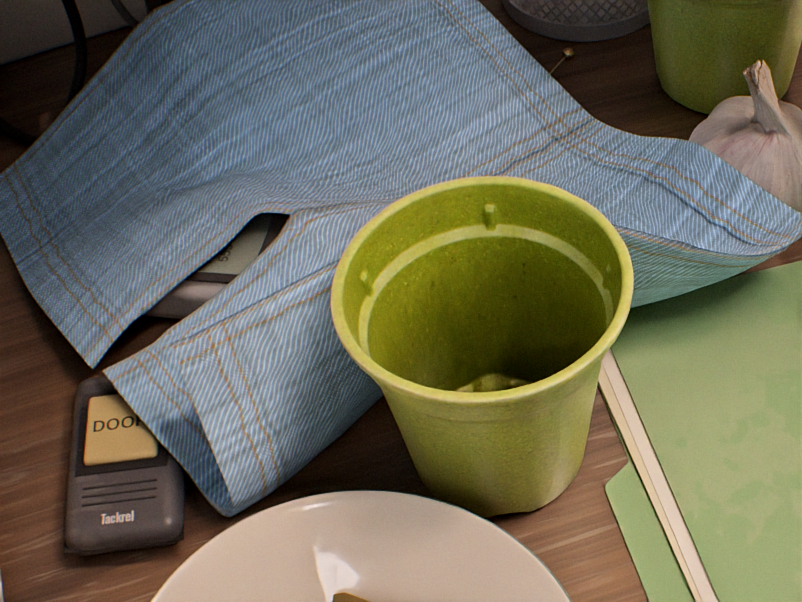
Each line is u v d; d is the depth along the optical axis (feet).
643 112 1.963
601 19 2.037
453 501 1.515
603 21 2.041
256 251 1.667
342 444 1.594
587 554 1.507
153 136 1.827
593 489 1.560
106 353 1.675
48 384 1.643
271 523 1.413
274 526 1.414
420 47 1.889
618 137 1.892
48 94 2.000
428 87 1.874
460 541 1.418
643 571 1.491
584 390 1.402
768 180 1.710
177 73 1.825
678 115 1.960
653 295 1.627
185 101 1.816
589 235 1.448
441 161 1.861
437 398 1.279
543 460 1.449
